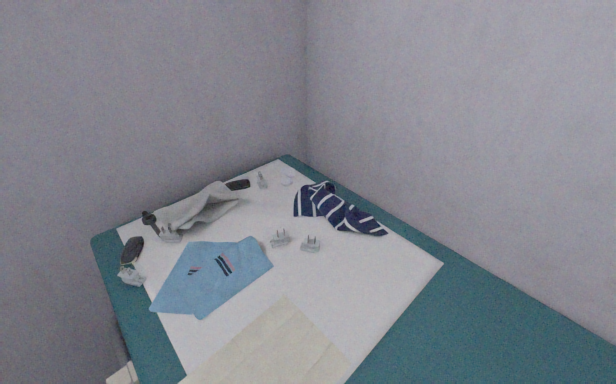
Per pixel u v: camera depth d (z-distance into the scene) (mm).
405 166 804
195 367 427
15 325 674
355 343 458
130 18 564
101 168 650
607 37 426
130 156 682
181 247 622
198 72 703
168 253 608
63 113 559
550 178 555
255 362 433
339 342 459
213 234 655
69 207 640
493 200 656
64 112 559
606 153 480
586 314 608
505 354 447
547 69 492
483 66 562
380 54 719
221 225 680
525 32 494
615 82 439
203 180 857
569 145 512
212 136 811
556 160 536
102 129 617
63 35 510
